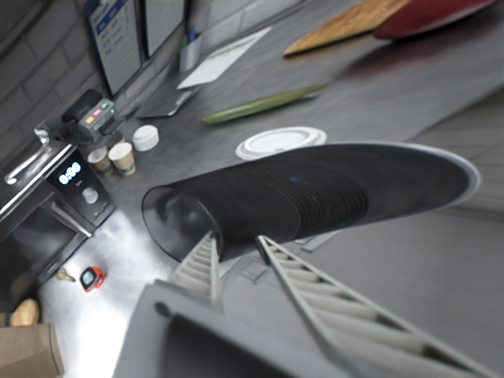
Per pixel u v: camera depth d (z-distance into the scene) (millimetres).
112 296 354
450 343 667
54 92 605
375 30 403
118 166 537
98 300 365
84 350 329
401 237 787
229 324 59
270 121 412
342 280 766
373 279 750
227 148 422
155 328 61
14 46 499
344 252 802
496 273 709
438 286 716
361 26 441
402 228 799
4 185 435
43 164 359
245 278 857
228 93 544
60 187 342
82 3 547
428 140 693
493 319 673
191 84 691
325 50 464
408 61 370
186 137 524
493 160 685
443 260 740
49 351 343
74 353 336
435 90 328
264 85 489
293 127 363
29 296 461
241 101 495
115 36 616
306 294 82
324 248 824
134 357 55
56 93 609
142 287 332
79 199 389
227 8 690
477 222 769
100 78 671
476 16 372
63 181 338
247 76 546
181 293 83
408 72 358
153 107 724
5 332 291
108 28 593
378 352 66
